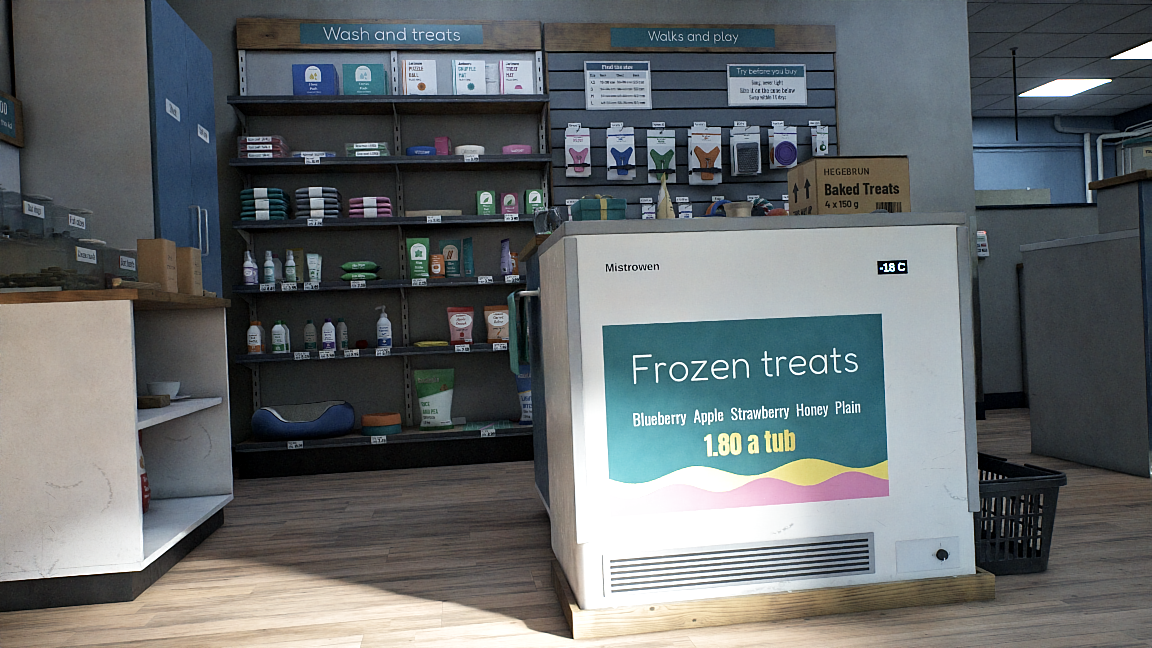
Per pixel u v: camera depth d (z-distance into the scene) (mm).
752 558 1877
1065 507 2776
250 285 4036
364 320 4435
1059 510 2739
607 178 4593
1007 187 9685
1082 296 3463
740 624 1851
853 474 1914
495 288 4533
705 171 4589
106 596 2190
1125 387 3261
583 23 4608
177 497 3047
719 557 1866
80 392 2165
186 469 3052
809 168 2671
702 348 1866
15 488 2142
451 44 4477
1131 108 9558
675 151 4688
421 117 4483
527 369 4305
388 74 4460
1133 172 3157
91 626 2018
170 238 3187
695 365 1864
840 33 4863
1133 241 3193
